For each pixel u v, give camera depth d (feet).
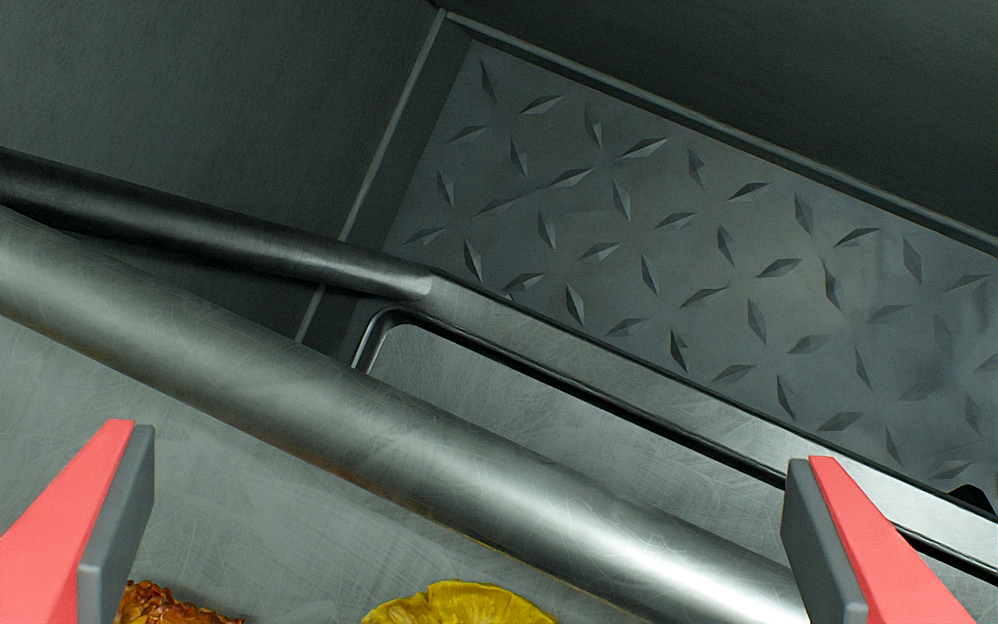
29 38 2.860
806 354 4.564
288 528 1.924
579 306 4.680
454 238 4.753
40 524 0.556
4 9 2.760
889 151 3.527
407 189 4.784
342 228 4.519
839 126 3.482
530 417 4.020
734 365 4.598
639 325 4.648
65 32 2.951
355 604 1.906
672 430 3.920
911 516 3.890
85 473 0.594
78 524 0.558
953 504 3.875
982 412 4.474
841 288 4.555
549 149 4.715
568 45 4.134
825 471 0.634
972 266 4.495
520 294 4.713
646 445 3.968
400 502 1.541
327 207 4.365
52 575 0.525
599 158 4.689
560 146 4.710
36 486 1.982
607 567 1.487
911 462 4.502
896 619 0.532
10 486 1.988
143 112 3.315
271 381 1.550
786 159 4.334
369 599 1.903
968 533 3.865
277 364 1.555
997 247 4.217
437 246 4.761
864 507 0.607
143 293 1.587
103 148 3.233
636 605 1.492
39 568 0.528
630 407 3.939
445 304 4.110
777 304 4.584
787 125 3.839
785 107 3.553
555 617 1.844
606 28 3.537
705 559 1.479
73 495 0.577
